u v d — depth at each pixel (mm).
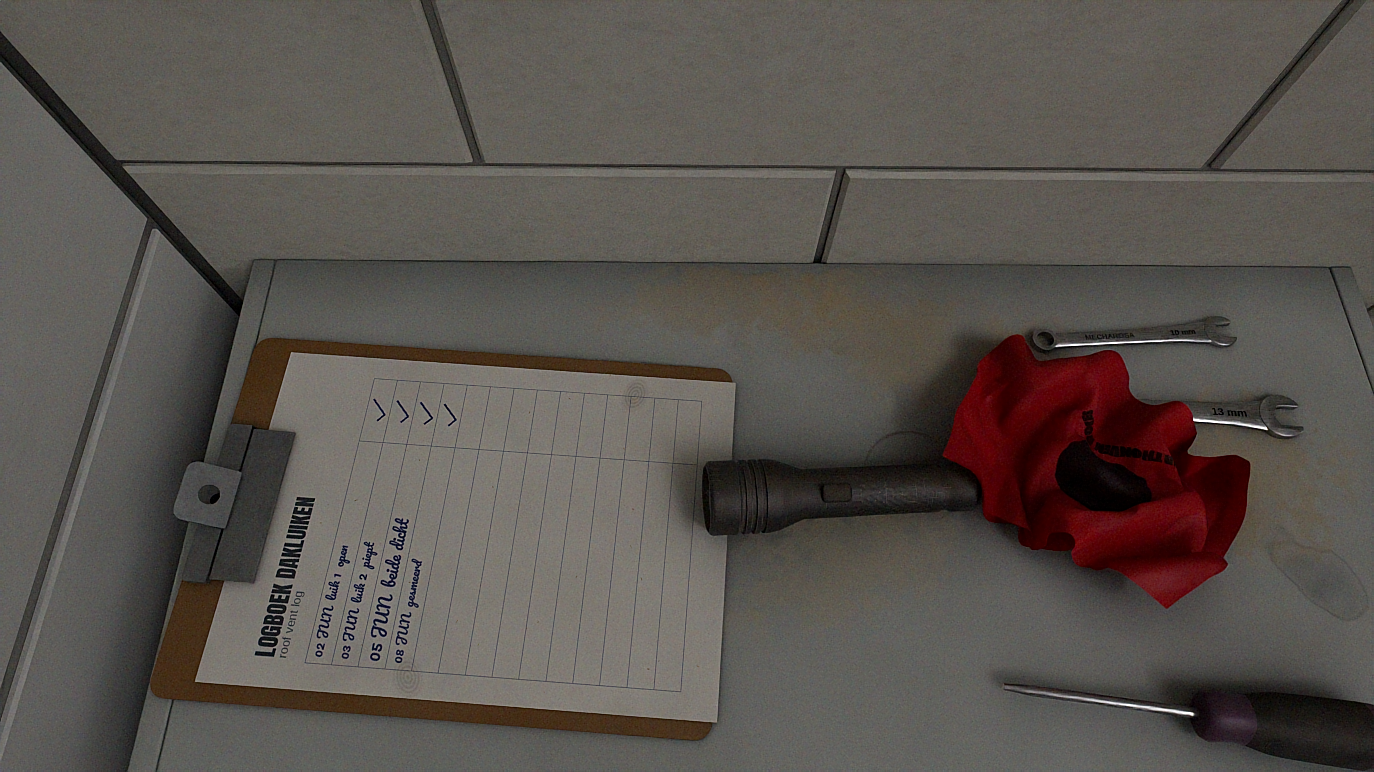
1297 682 505
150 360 567
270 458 549
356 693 495
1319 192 547
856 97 473
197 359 622
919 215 570
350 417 565
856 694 500
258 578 522
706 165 533
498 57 448
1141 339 593
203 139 505
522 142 507
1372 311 686
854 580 527
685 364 587
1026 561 533
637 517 539
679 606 517
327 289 609
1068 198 553
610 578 523
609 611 515
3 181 443
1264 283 617
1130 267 621
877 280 615
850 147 510
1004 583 527
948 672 506
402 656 504
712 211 567
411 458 554
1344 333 600
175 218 576
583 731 488
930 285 614
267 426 563
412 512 539
